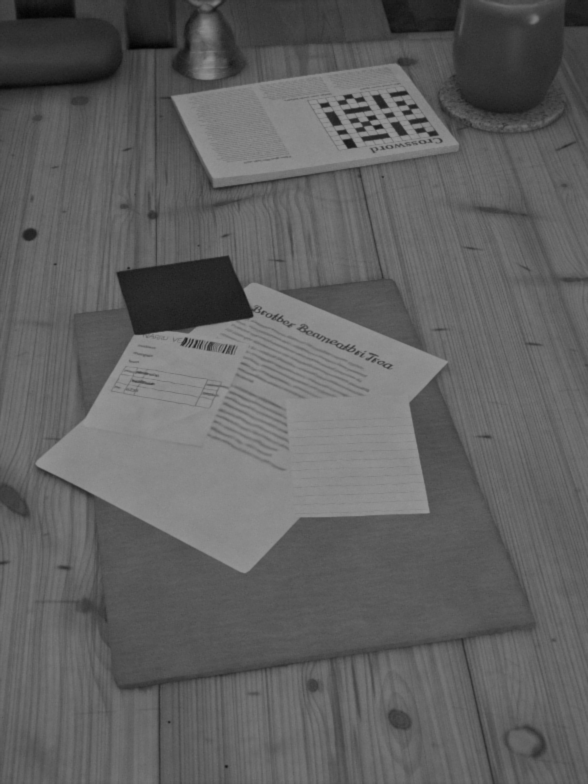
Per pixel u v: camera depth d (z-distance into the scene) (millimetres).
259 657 666
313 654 667
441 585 701
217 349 845
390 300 885
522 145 1039
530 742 633
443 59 1145
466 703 650
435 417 799
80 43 1092
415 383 822
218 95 1086
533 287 902
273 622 682
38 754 628
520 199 982
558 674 663
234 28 2875
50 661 669
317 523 734
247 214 967
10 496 755
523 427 798
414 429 791
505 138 1047
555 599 699
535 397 818
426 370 831
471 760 626
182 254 930
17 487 760
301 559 714
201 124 1050
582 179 1003
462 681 660
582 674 663
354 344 850
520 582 707
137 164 1018
